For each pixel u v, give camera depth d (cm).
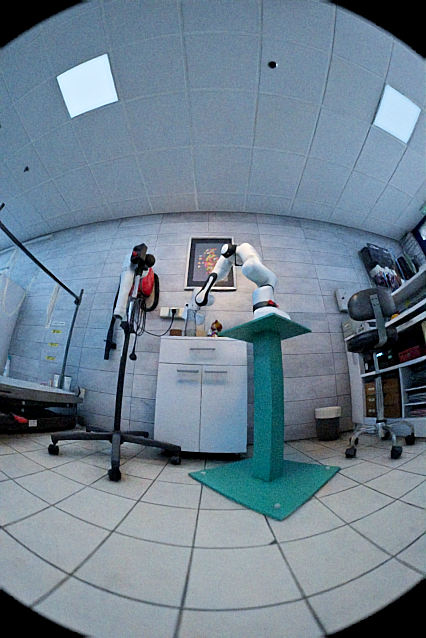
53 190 174.1
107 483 53.2
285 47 42.8
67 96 72.4
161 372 114.0
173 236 215.3
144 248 127.4
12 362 162.3
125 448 103.2
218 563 20.1
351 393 140.1
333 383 146.7
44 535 15.1
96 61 48.4
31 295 196.7
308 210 212.2
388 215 181.1
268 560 19.4
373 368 119.2
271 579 13.3
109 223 234.1
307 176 167.5
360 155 122.6
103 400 149.1
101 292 190.6
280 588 10.2
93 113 100.2
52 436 66.6
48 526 18.8
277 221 221.4
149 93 93.3
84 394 150.9
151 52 53.7
